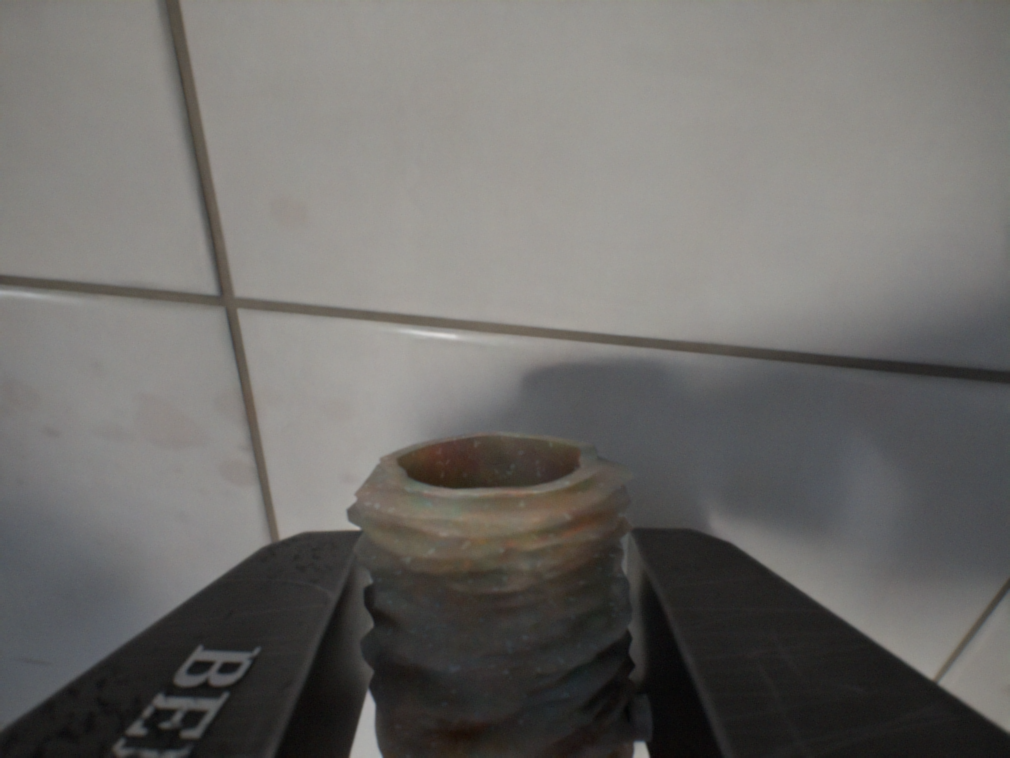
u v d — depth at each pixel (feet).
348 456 0.542
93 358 0.507
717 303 0.437
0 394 0.535
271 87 0.385
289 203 0.423
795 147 0.379
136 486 0.582
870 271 0.416
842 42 0.348
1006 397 0.458
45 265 0.465
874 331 0.439
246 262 0.449
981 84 0.353
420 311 0.460
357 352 0.484
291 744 0.213
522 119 0.383
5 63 0.391
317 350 0.486
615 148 0.388
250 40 0.372
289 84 0.383
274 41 0.371
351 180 0.411
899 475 0.504
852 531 0.539
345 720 0.288
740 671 0.232
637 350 0.466
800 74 0.358
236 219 0.433
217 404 0.522
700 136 0.380
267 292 0.461
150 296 0.479
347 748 0.292
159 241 0.447
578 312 0.450
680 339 0.456
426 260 0.437
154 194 0.428
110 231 0.446
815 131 0.373
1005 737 0.203
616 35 0.355
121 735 0.204
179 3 0.367
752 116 0.372
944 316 0.429
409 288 0.450
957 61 0.348
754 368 0.463
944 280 0.415
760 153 0.382
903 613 0.589
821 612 0.267
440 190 0.410
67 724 0.209
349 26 0.363
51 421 0.547
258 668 0.234
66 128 0.409
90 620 0.702
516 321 0.458
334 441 0.534
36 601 0.691
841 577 0.570
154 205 0.433
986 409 0.465
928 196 0.388
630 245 0.420
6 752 0.198
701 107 0.371
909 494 0.513
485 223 0.420
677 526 0.553
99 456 0.565
